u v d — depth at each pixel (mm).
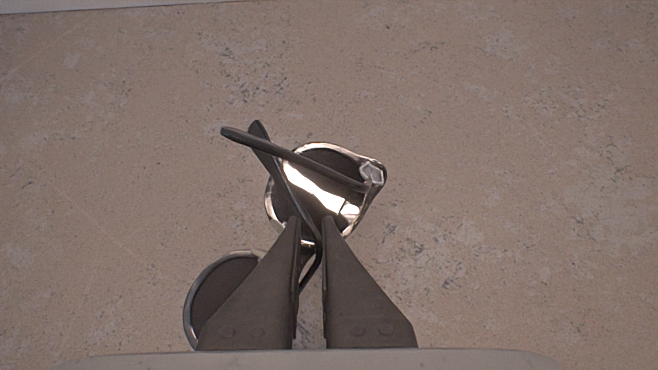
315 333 297
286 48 410
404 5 423
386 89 382
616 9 404
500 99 369
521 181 336
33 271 330
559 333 287
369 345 135
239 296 156
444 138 357
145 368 119
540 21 403
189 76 403
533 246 313
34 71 418
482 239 318
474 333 291
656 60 376
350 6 428
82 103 397
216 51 414
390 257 317
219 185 351
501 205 328
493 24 406
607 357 279
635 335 284
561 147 346
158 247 332
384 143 358
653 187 327
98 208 350
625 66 376
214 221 338
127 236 337
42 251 337
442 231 323
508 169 341
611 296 295
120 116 388
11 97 406
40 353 304
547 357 125
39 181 364
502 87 374
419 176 343
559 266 306
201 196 348
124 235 338
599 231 315
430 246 318
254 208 341
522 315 294
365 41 407
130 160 367
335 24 419
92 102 397
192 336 234
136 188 355
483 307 297
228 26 427
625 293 295
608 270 303
